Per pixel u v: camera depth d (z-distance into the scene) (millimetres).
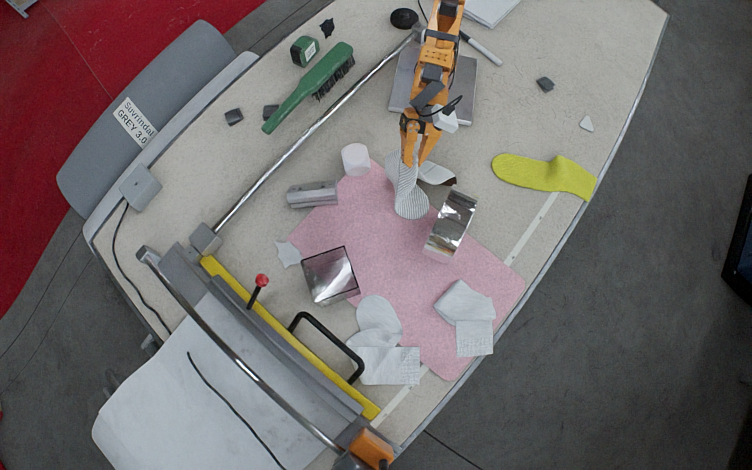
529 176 826
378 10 984
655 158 1745
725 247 1576
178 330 732
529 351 1486
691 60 1993
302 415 640
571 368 1453
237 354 719
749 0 2240
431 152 851
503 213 807
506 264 774
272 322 724
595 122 874
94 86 1966
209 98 1345
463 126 870
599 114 881
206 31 1462
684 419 1311
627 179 1708
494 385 1449
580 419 1376
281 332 718
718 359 1390
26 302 1542
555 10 995
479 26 965
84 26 2192
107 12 2210
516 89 901
